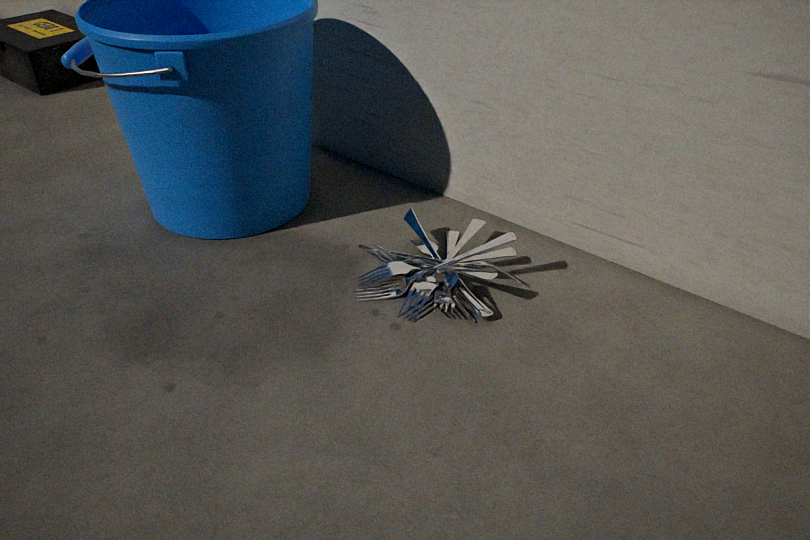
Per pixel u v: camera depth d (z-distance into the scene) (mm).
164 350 708
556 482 572
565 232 862
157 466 587
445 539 529
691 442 607
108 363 692
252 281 805
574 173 815
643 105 723
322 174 1027
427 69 892
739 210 706
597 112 761
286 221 909
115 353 704
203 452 599
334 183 1003
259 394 656
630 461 590
